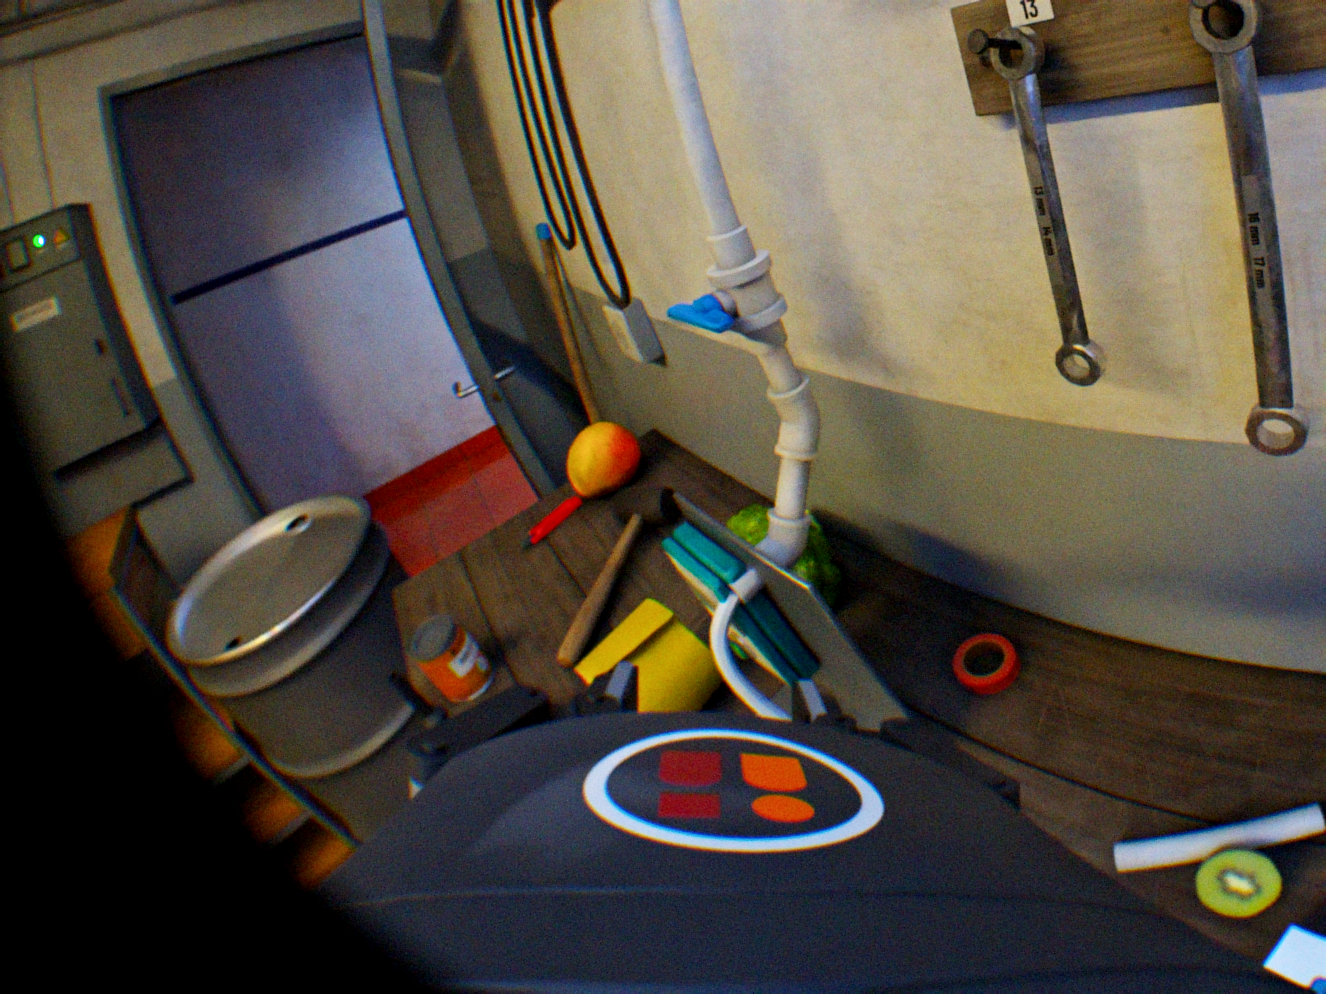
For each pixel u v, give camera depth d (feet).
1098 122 1.101
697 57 1.674
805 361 1.794
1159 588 1.343
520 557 1.782
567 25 2.207
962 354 1.419
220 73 2.473
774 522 1.228
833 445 1.880
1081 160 1.135
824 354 1.723
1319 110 0.919
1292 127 0.944
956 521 1.662
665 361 2.532
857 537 2.052
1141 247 1.120
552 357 4.533
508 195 3.711
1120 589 1.413
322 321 4.858
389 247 6.233
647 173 2.048
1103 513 1.352
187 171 3.068
